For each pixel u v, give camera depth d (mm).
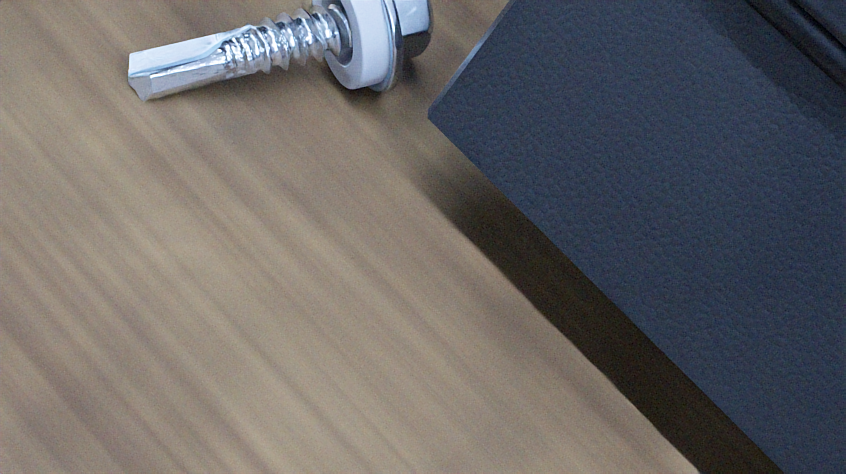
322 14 212
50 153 198
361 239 204
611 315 208
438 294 202
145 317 188
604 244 195
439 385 195
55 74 205
